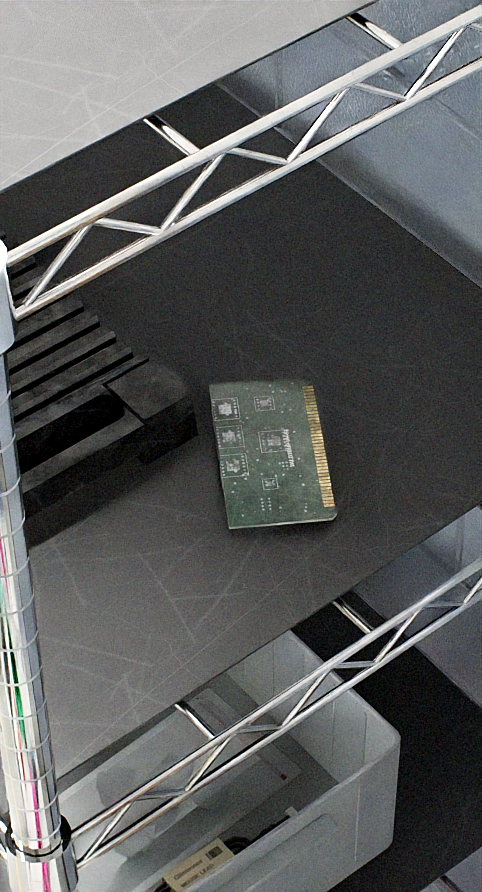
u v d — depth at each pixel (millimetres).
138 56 950
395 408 1353
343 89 944
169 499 1306
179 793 1205
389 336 1394
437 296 1417
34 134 916
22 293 1385
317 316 1405
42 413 1308
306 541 1285
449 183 1460
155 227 921
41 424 1300
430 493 1308
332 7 973
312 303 1413
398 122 1473
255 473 1305
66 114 925
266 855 1476
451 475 1318
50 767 1104
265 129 925
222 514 1299
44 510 1301
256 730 1220
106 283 1426
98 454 1288
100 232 1458
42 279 894
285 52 1539
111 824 1179
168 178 904
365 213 1469
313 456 1313
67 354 1344
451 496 1307
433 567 1721
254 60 948
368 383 1367
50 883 1160
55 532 1290
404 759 1658
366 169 1530
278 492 1295
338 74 1501
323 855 1535
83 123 921
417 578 1749
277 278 1428
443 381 1368
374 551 1280
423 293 1419
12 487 956
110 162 1504
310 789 1626
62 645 1236
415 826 1619
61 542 1285
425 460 1325
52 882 1160
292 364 1378
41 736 1081
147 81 939
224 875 1456
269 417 1334
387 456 1328
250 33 960
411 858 1601
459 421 1346
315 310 1409
